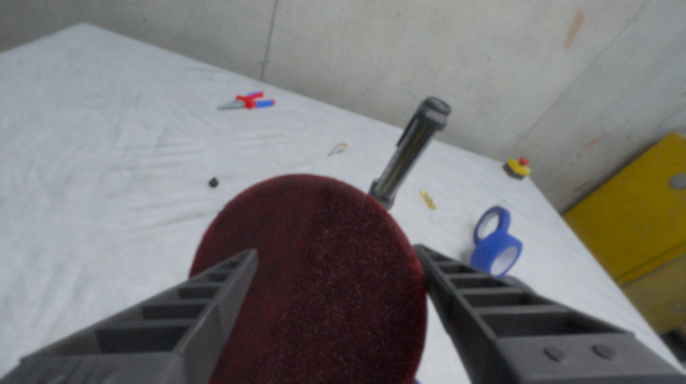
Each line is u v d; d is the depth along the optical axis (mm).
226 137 716
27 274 373
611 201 1494
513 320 88
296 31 1020
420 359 117
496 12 1007
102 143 566
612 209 1482
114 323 86
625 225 1414
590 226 1559
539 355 70
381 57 1092
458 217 837
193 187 569
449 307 100
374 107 1230
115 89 694
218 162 644
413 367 117
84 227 440
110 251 429
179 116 709
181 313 96
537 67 1144
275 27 1008
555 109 1275
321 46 1057
